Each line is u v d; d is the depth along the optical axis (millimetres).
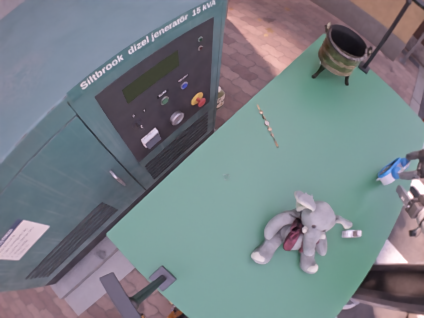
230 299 628
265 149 812
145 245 686
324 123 857
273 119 856
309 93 907
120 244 683
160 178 1360
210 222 719
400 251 1336
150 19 549
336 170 787
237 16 2176
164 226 711
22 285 816
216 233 706
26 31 564
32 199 579
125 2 586
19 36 557
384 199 744
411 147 831
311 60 980
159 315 1214
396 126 869
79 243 1072
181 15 551
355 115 878
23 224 601
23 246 664
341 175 780
